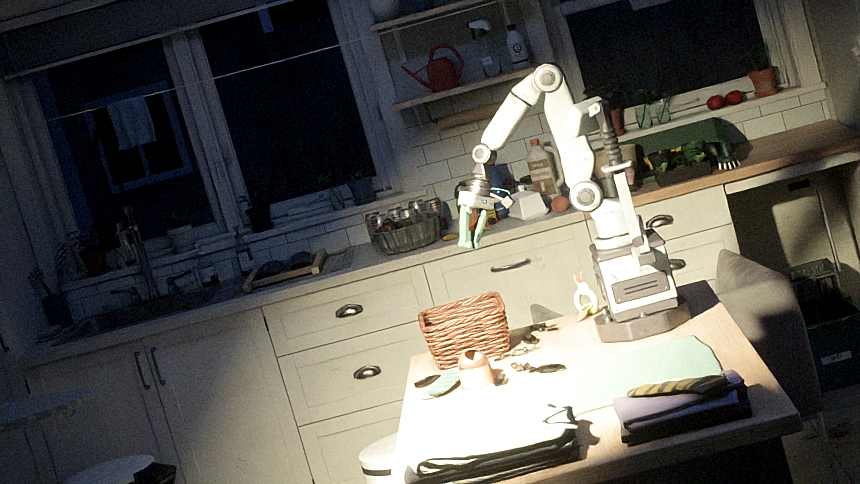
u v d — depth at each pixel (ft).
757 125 22.833
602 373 13.190
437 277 21.221
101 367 21.497
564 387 13.087
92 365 21.469
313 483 21.618
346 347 21.372
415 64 22.835
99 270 23.250
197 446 21.620
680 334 13.778
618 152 12.577
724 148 20.994
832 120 22.648
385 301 21.304
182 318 21.262
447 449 11.552
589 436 11.697
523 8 22.638
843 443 19.607
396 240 21.324
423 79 22.862
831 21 21.368
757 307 17.448
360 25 22.724
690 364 12.758
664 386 11.501
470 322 14.691
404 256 21.173
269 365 21.424
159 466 18.832
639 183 21.628
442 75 22.310
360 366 21.430
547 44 22.715
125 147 21.467
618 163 12.585
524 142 22.927
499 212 21.983
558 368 13.635
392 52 22.818
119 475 18.652
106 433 21.619
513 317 21.302
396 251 21.433
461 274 21.236
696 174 21.026
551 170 21.993
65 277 23.449
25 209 23.164
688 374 12.504
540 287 21.240
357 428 21.546
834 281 22.158
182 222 23.207
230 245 23.170
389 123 22.901
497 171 21.955
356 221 23.126
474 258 21.178
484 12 22.718
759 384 11.818
